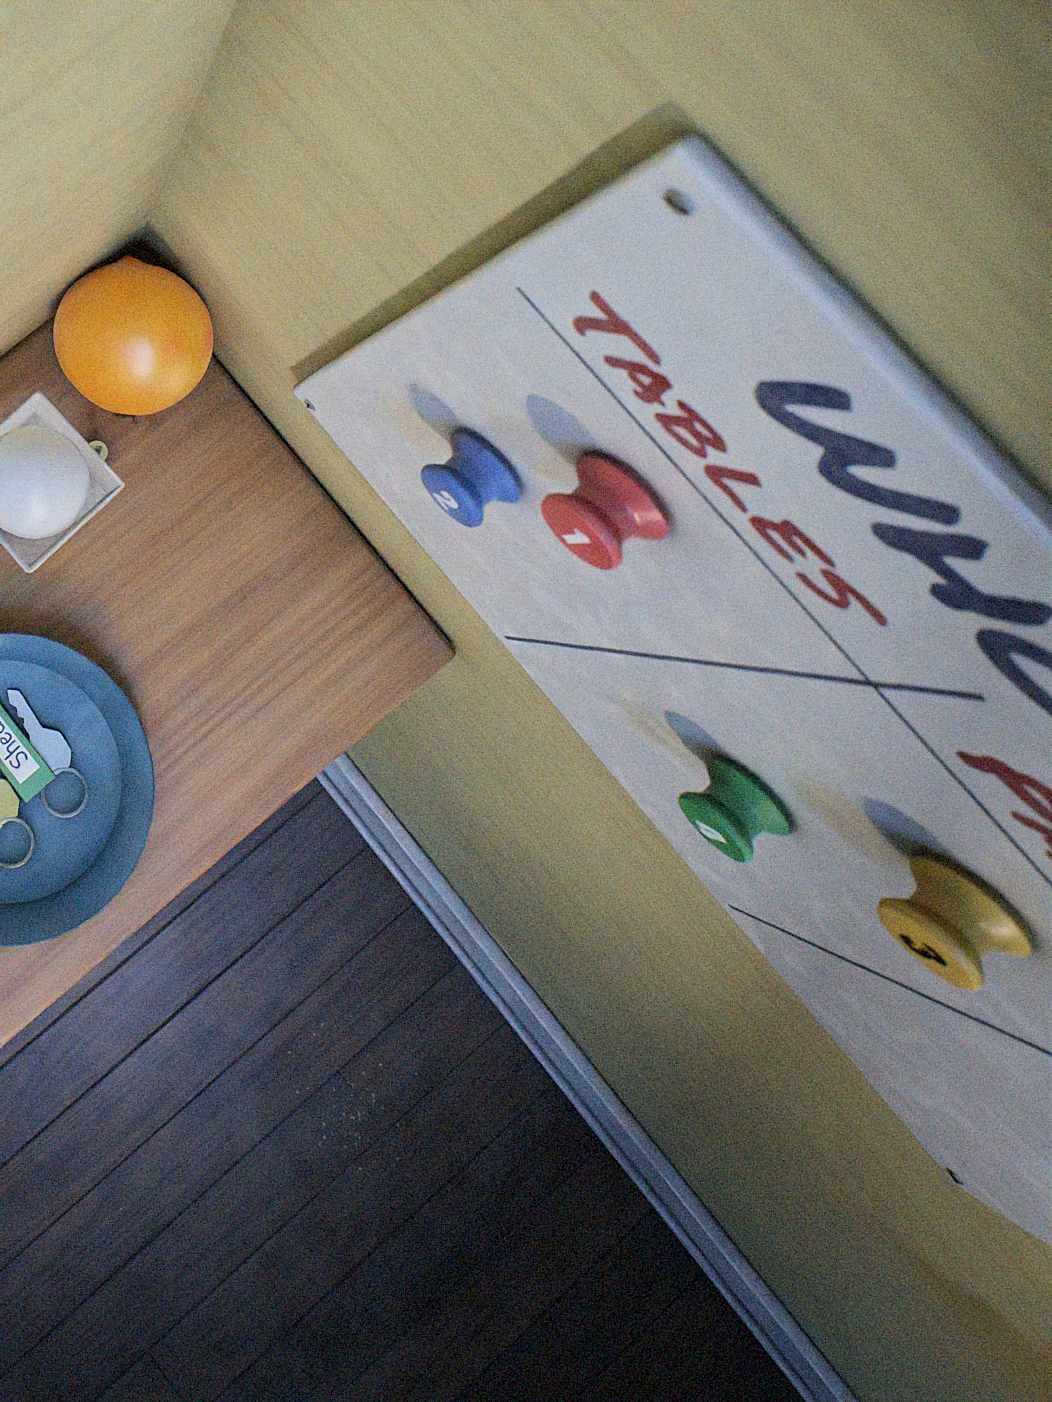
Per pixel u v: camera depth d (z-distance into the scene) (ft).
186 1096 4.605
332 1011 4.665
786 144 0.798
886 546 0.936
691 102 0.846
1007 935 1.122
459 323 1.314
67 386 2.340
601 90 0.918
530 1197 4.526
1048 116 0.635
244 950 4.712
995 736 0.975
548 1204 4.521
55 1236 4.508
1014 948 1.127
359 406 1.764
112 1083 4.616
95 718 2.200
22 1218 4.521
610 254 0.997
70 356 2.134
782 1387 4.392
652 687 1.511
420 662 2.227
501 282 1.179
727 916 1.923
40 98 1.157
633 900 2.342
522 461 1.406
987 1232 1.841
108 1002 4.676
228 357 2.299
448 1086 4.607
